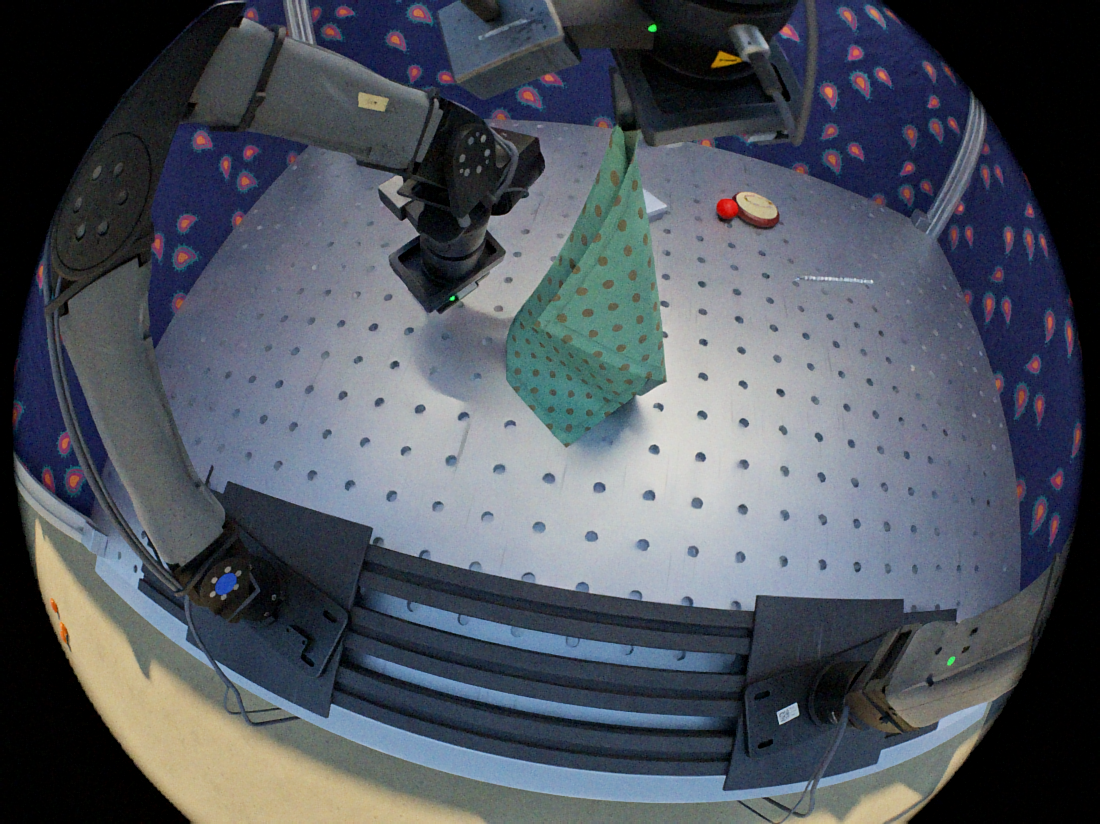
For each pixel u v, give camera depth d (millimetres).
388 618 352
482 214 344
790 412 489
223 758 815
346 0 516
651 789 314
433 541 424
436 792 866
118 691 807
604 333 352
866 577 396
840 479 450
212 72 96
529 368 498
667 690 331
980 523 411
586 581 408
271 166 708
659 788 314
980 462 453
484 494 446
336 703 313
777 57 124
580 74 680
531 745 307
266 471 453
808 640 331
